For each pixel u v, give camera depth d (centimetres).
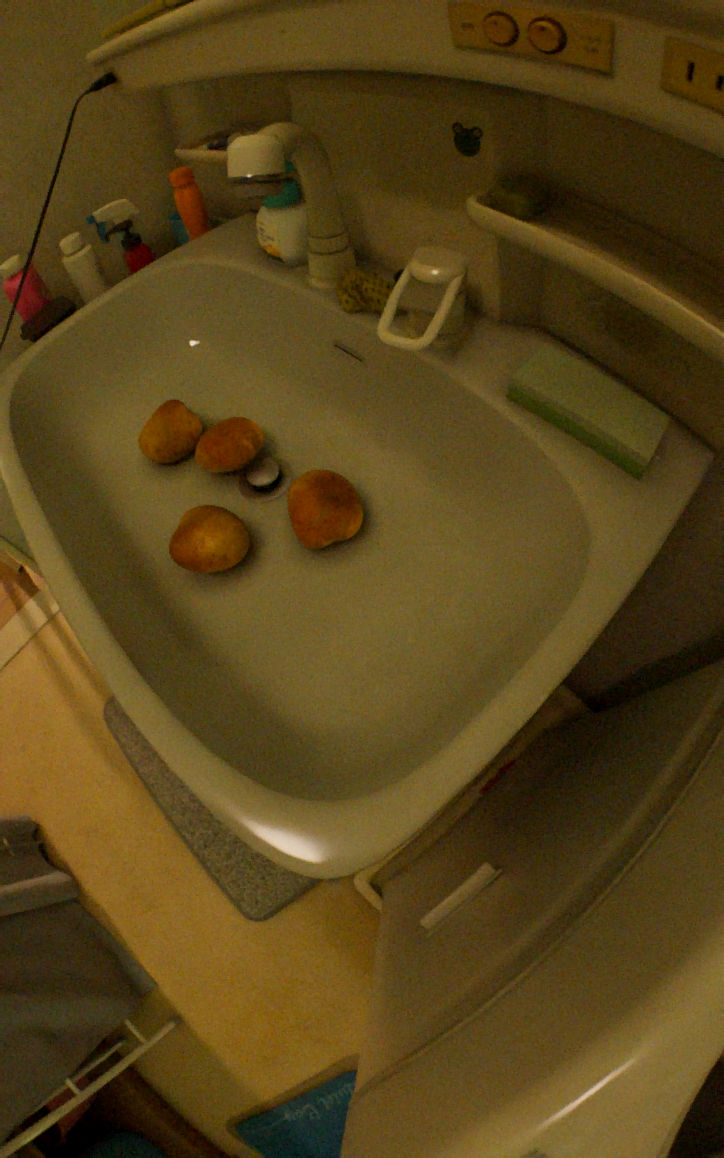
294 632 47.8
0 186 46.2
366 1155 11.3
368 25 14.6
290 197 43.5
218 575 51.3
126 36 22.1
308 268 50.7
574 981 16.6
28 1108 32.3
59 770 107.8
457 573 47.7
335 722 42.1
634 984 13.0
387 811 27.0
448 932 37.9
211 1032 76.3
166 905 91.9
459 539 48.9
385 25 14.1
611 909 20.2
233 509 54.7
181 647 44.0
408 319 42.2
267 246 49.2
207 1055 73.1
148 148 58.8
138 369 63.4
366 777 31.5
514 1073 12.6
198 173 65.4
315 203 38.8
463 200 34.0
